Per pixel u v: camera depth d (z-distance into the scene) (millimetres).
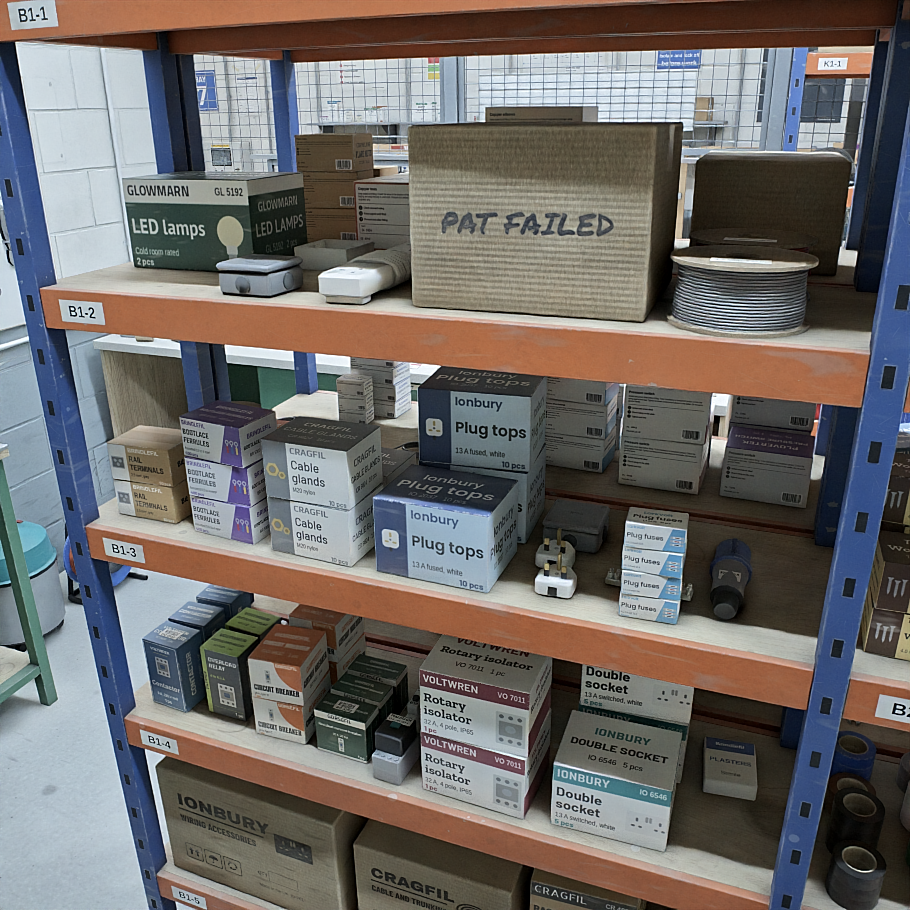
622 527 1257
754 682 962
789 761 1303
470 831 1211
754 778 1233
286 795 1411
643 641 995
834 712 936
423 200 947
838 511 1170
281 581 1171
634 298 906
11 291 3109
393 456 1297
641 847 1155
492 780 1199
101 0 955
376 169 1507
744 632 1002
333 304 1020
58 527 3494
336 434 1148
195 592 3388
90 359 3544
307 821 1370
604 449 1428
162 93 1321
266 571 1174
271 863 1448
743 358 839
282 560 1176
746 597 1073
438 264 968
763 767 1292
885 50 1256
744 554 1082
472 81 5936
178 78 1352
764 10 1008
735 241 987
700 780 1269
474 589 1094
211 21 916
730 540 1103
